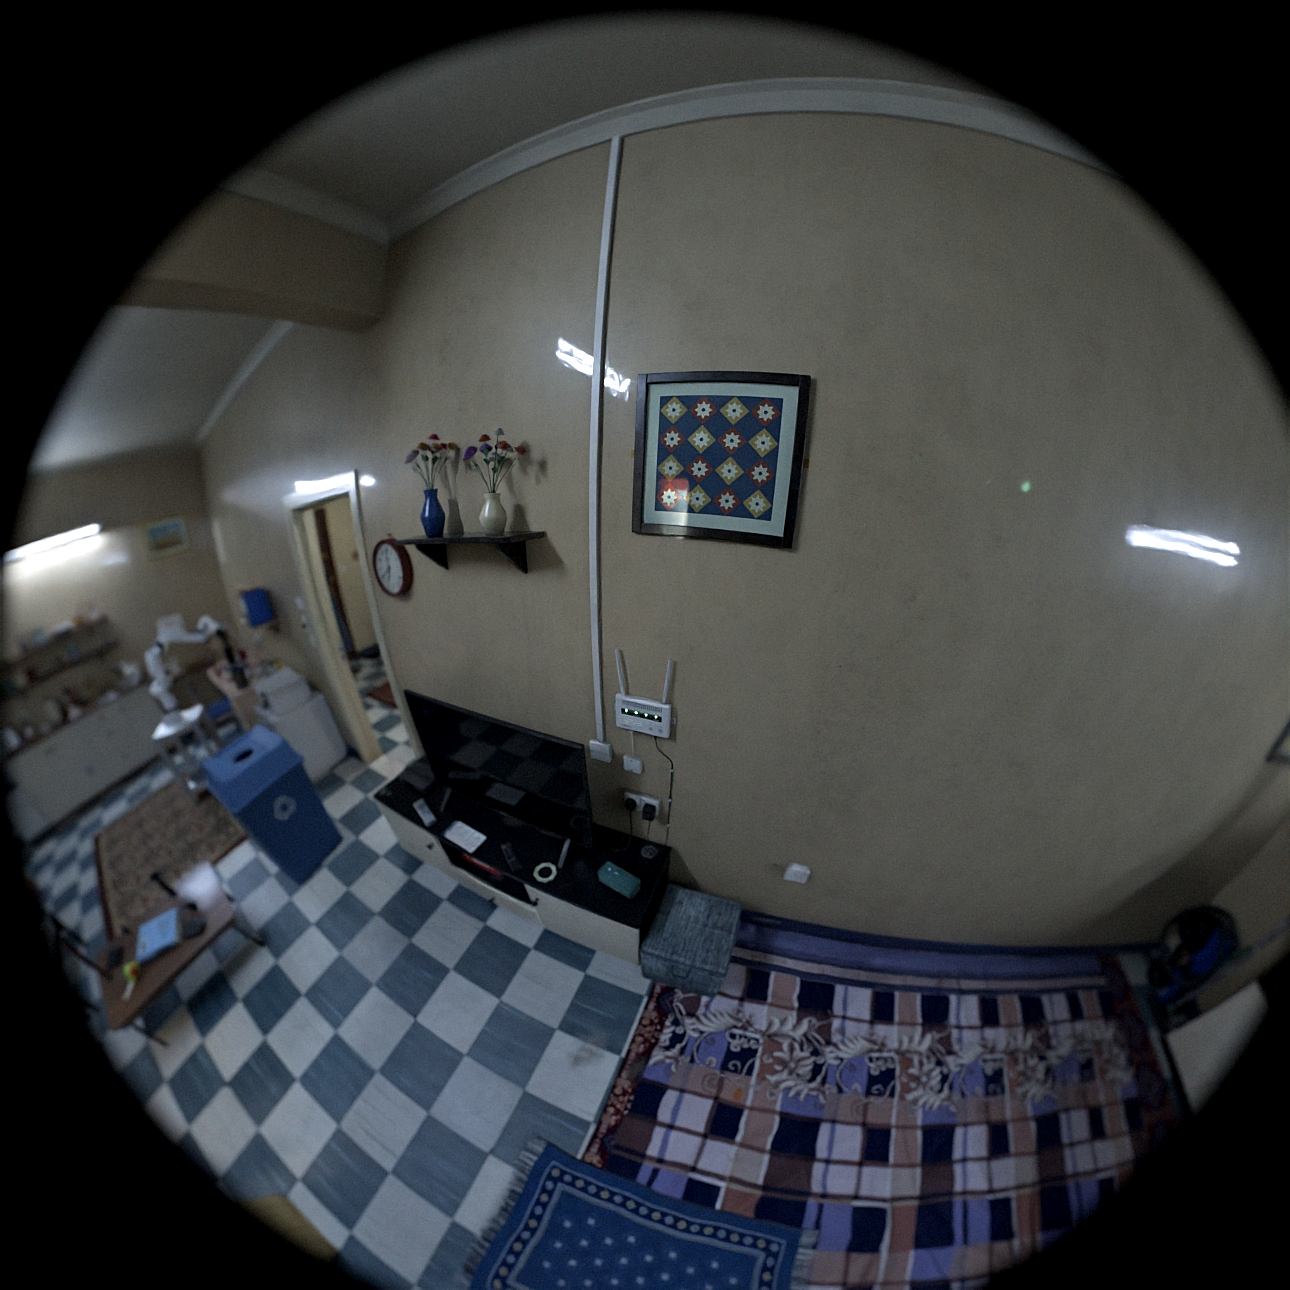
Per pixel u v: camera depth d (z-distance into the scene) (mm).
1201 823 656
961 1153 557
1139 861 845
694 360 742
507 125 324
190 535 1998
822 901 1475
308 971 1045
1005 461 613
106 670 1320
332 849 1696
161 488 1524
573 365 819
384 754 2597
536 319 767
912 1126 718
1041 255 310
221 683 1966
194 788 1584
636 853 1509
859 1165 631
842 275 531
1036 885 1081
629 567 1061
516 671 1393
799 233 499
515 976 1342
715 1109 897
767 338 668
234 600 2495
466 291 747
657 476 908
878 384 644
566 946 1520
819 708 1075
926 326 532
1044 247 294
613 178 485
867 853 1270
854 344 614
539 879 1328
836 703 1050
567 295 714
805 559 901
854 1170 618
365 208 461
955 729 955
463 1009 1149
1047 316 391
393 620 1529
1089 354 387
